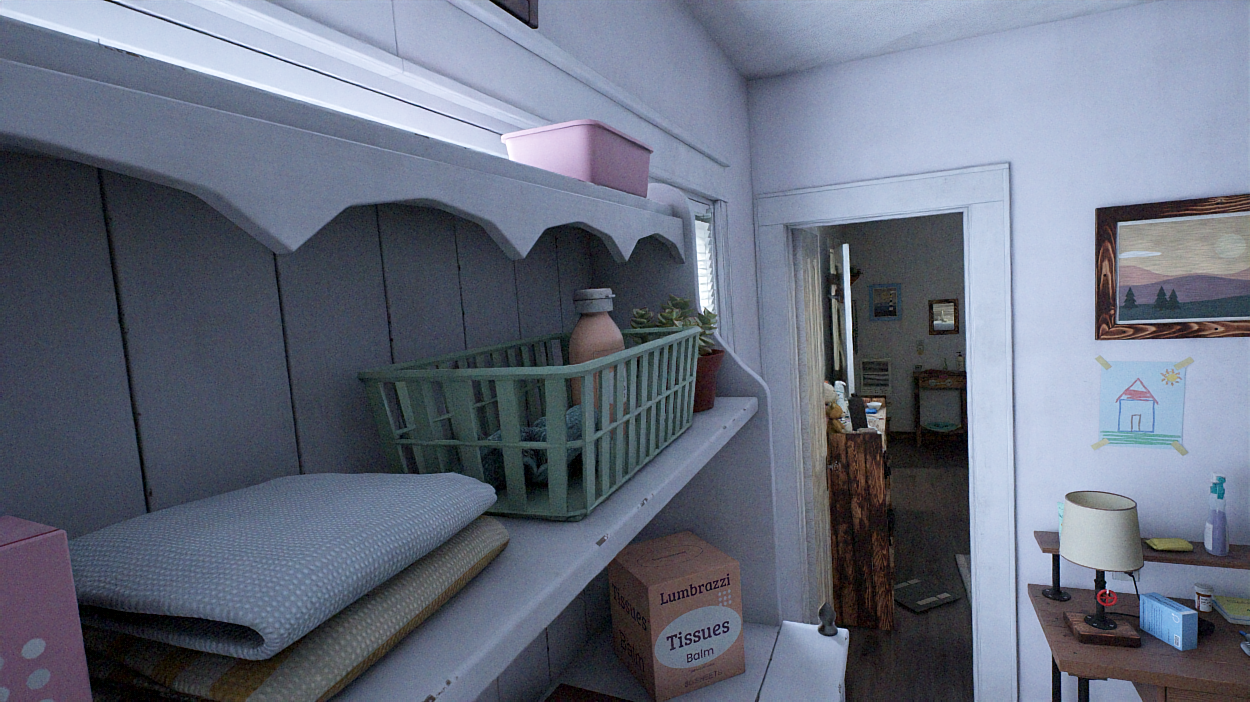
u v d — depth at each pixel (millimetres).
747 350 2288
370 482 322
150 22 469
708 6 1738
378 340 498
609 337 594
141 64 237
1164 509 2066
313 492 309
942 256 6700
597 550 363
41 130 199
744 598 824
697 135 1780
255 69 546
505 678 642
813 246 2910
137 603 214
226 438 384
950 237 6652
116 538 252
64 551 185
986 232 2159
